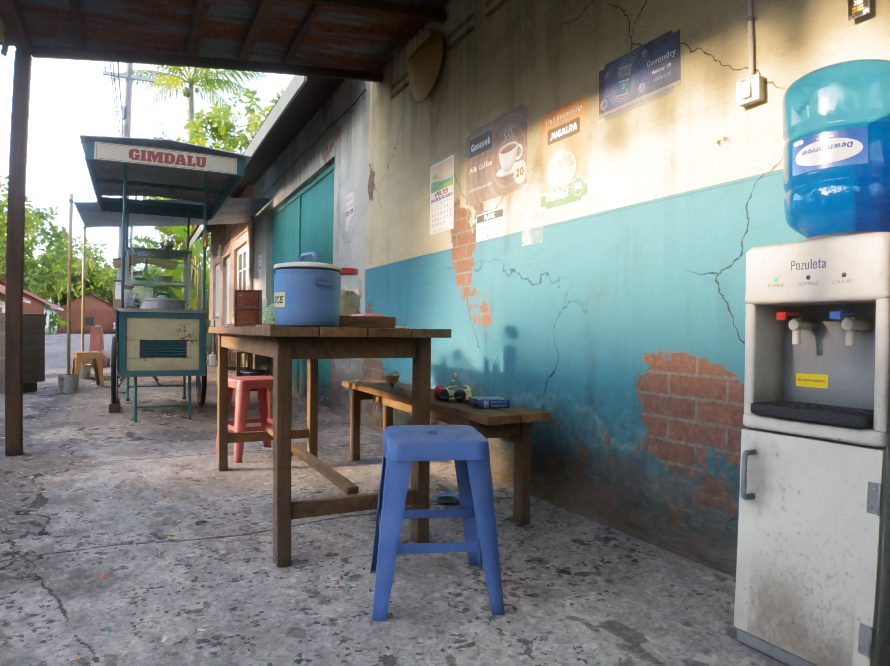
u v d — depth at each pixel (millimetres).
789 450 1238
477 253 3113
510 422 2104
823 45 1524
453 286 3340
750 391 1329
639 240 2117
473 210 3160
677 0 1959
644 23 2092
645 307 2090
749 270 1328
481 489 1546
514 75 2825
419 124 3763
